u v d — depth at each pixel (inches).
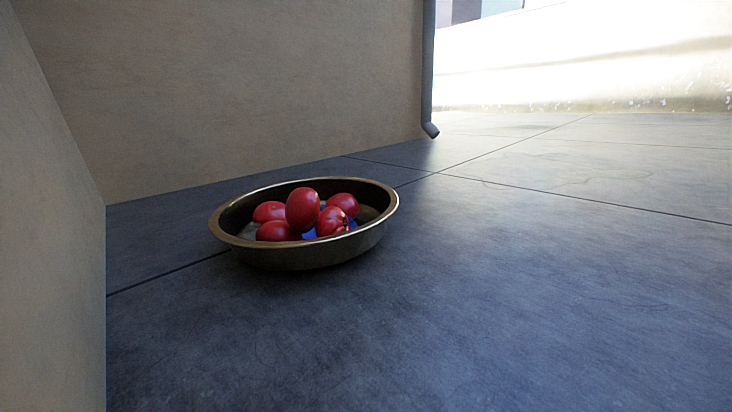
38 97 24.51
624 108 138.82
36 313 9.75
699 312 15.70
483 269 20.56
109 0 34.73
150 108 40.08
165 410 12.01
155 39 38.63
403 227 27.93
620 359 13.22
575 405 11.39
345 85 63.09
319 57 56.83
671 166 44.01
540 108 165.47
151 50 38.62
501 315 16.21
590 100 147.50
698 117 105.37
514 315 16.16
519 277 19.46
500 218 28.81
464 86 195.36
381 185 29.39
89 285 17.04
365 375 13.09
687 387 11.85
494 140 77.30
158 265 23.35
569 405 11.41
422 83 79.11
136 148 40.08
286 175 50.86
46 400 8.32
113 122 37.72
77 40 33.70
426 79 77.84
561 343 14.22
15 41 24.51
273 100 52.36
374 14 63.88
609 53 136.83
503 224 27.46
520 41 162.67
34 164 16.06
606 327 15.03
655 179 38.31
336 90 61.72
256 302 18.34
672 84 124.96
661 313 15.76
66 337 11.25
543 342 14.33
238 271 21.90
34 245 11.77
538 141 72.20
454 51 193.08
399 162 56.56
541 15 151.86
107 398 12.65
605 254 21.63
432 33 73.52
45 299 10.80
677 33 119.60
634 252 21.70
